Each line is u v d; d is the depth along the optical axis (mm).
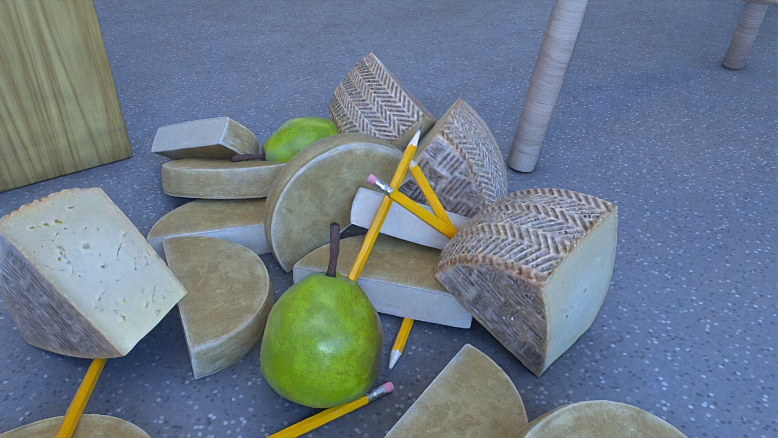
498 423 339
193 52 1012
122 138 667
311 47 1029
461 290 398
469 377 366
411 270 446
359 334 353
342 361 346
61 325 390
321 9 1250
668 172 643
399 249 471
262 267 465
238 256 475
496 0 1301
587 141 708
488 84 871
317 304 352
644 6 1245
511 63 948
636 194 605
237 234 511
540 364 389
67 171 648
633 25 1125
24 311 408
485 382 363
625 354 421
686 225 557
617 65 935
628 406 322
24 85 589
